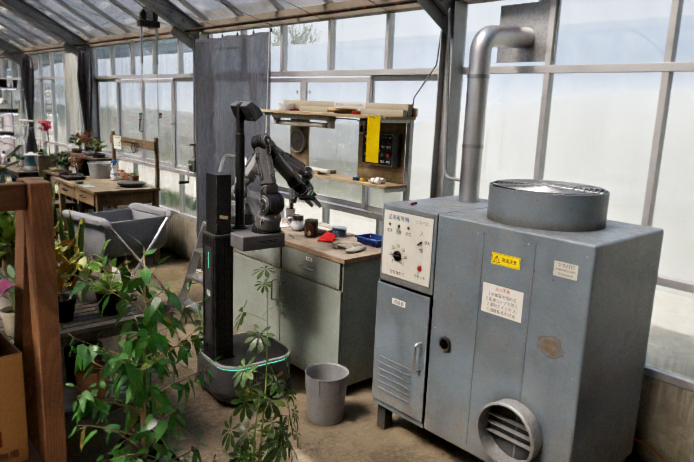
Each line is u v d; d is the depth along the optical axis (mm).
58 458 1083
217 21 5540
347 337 3578
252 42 4919
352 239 3945
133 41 6556
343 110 3731
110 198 5934
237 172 3418
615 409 2662
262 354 3585
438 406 2947
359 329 3633
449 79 3661
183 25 5633
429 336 3214
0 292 1080
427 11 3447
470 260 2713
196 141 5749
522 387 2578
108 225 4268
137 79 7063
